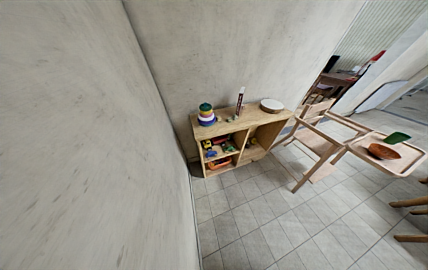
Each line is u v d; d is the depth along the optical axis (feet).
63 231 0.353
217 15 1.677
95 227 0.450
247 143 4.393
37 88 0.369
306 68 3.089
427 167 4.325
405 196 3.525
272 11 1.882
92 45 0.665
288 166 4.377
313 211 3.224
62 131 0.412
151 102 1.547
